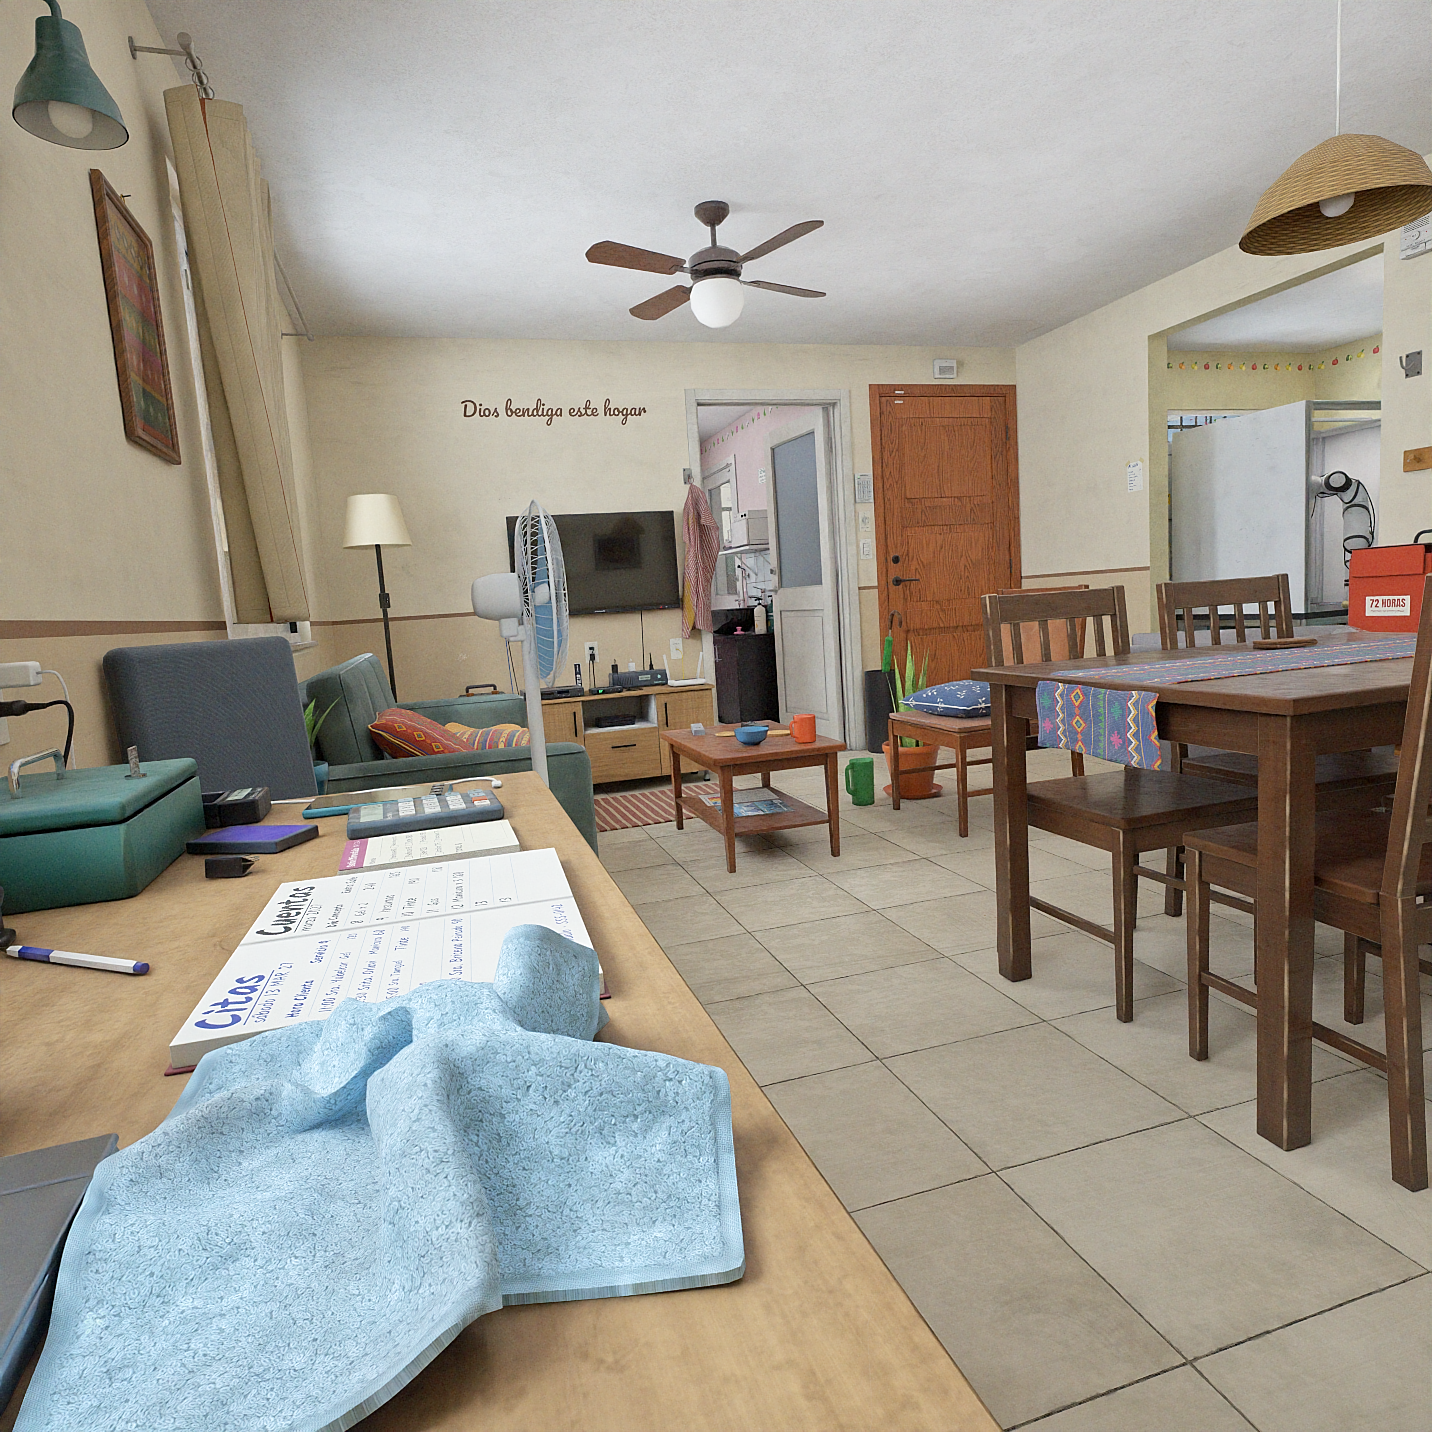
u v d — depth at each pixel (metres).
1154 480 4.689
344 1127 0.372
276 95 2.442
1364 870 1.467
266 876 0.782
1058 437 5.301
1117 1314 1.179
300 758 1.696
